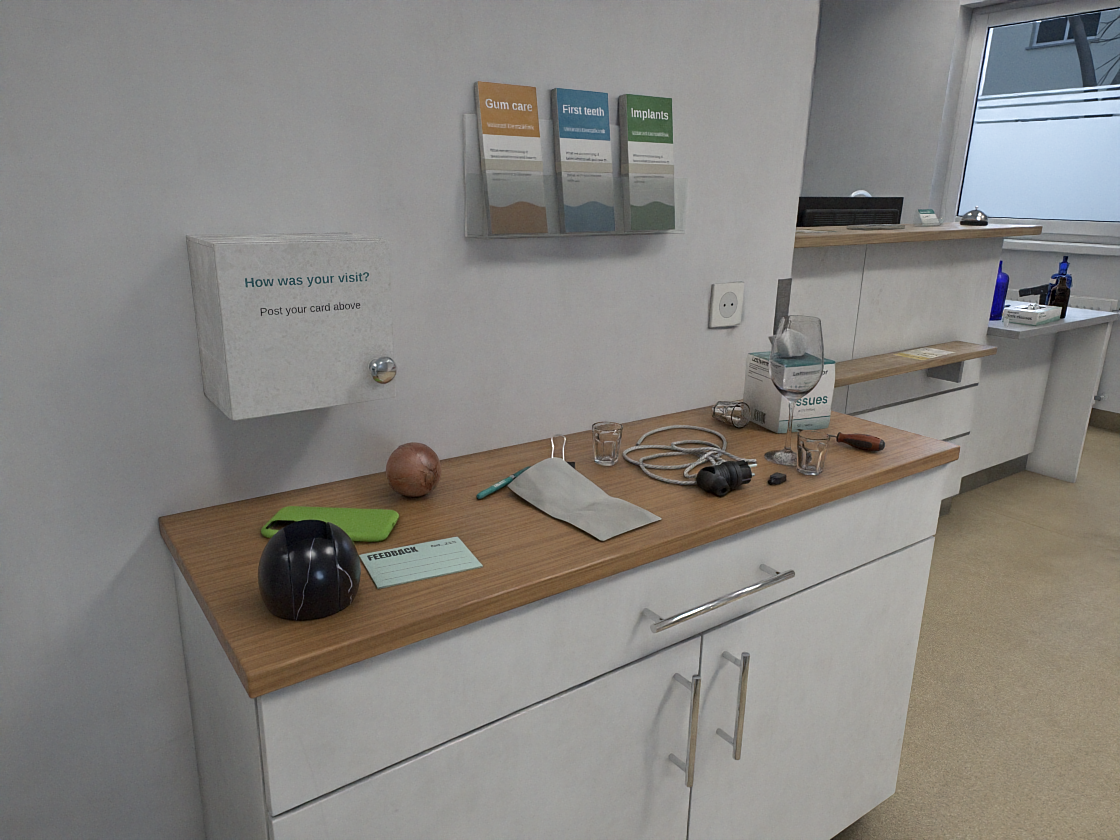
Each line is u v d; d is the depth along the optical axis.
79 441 0.950
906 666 1.471
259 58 0.963
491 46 1.132
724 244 1.498
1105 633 2.312
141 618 1.041
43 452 0.931
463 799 0.904
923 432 2.824
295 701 0.749
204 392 1.013
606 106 1.246
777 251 1.590
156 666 1.067
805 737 1.319
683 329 1.490
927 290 2.617
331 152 1.038
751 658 1.173
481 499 1.093
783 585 1.176
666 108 1.311
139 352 0.964
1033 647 2.231
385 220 1.102
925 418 2.808
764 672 1.202
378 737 0.814
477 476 1.178
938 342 2.735
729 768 1.208
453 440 1.252
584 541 0.971
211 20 0.925
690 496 1.118
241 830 0.904
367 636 0.764
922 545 1.396
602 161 1.251
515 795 0.952
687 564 1.036
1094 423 4.307
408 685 0.820
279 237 0.967
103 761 1.058
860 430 1.438
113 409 0.962
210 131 0.951
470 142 1.139
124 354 0.955
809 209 2.611
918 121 4.838
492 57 1.136
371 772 0.820
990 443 3.339
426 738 0.851
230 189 0.978
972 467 3.298
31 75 0.844
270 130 0.989
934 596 2.492
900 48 4.864
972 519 3.077
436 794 0.879
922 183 4.872
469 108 1.134
